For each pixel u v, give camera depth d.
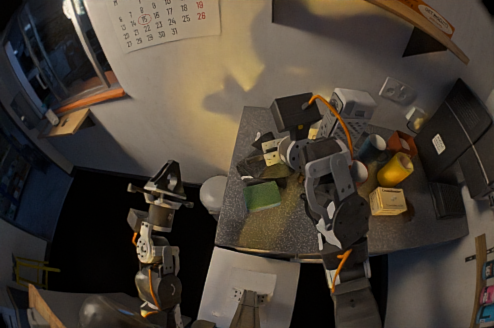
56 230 1.173
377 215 0.439
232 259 0.775
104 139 0.981
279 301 0.669
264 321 0.614
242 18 0.371
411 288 0.674
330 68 0.474
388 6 0.144
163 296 0.246
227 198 0.479
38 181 1.532
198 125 0.810
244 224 0.442
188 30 0.403
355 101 0.294
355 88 0.514
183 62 0.512
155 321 0.229
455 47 0.115
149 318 0.228
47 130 0.663
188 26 0.390
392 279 0.905
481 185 0.196
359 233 0.199
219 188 1.057
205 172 1.239
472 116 0.217
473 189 0.233
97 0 0.209
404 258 0.852
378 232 0.413
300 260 0.491
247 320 0.286
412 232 0.398
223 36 0.427
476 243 0.237
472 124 0.224
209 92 0.632
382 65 0.401
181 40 0.435
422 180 0.493
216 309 0.649
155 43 0.432
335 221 0.189
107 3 0.240
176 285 0.283
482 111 0.163
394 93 0.466
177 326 0.246
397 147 0.511
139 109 0.726
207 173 1.249
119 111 0.735
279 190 0.489
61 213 1.294
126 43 0.410
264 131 0.602
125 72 0.528
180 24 0.381
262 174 0.449
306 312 0.973
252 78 0.561
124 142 0.997
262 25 0.386
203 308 0.649
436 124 0.419
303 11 0.327
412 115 0.499
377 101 0.532
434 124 0.431
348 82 0.502
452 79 0.286
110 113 0.746
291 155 0.262
